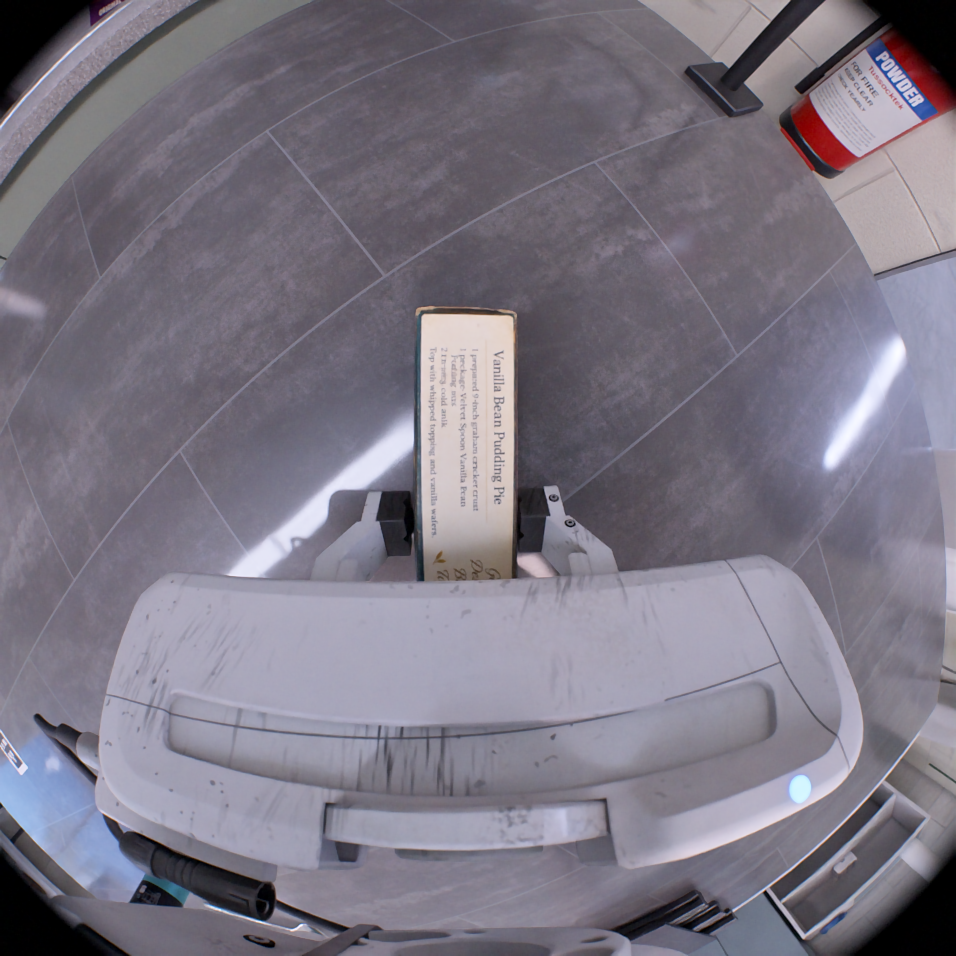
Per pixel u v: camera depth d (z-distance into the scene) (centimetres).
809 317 23.3
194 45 24.2
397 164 20.2
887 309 24.3
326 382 21.0
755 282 22.7
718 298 22.5
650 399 22.6
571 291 21.7
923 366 127.4
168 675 7.4
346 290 20.7
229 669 7.9
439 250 20.9
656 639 8.6
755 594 9.2
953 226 27.0
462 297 21.2
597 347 22.1
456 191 20.7
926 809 64.3
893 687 28.7
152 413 20.0
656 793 5.6
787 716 6.4
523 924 26.3
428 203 20.6
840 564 25.3
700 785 5.4
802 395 23.6
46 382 18.7
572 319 21.8
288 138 19.3
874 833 80.0
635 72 20.7
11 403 18.3
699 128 21.5
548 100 20.5
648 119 21.1
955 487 37.7
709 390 22.9
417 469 12.9
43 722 6.2
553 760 6.8
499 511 13.4
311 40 18.2
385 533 13.5
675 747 6.7
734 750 6.4
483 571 13.5
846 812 31.6
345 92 19.2
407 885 24.4
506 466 13.2
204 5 18.6
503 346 12.9
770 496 23.9
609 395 22.3
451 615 9.3
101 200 17.8
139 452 20.1
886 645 27.4
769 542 24.2
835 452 24.3
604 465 22.6
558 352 21.9
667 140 21.4
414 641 8.8
